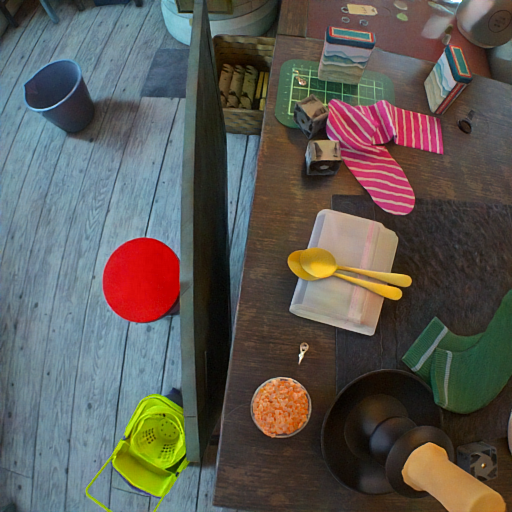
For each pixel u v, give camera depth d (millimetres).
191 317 474
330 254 361
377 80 449
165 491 874
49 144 1441
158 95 1490
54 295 1277
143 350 1231
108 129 1452
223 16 1380
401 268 383
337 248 371
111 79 1525
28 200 1374
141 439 910
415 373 353
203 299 588
